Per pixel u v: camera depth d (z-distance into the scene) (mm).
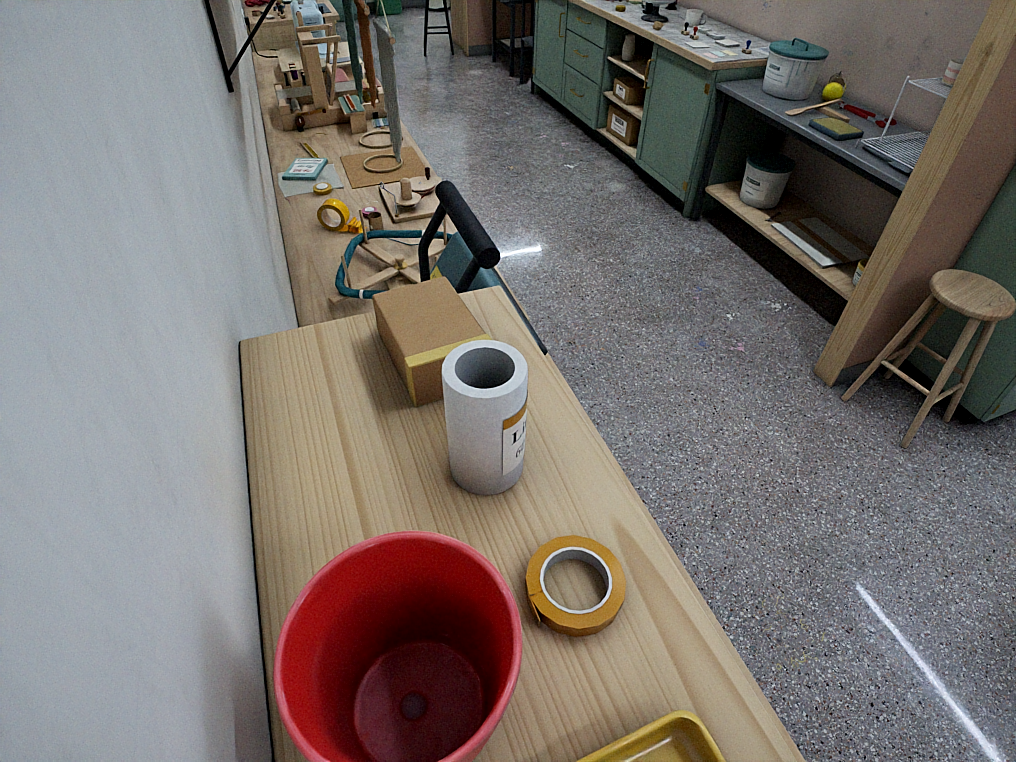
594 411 2406
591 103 4245
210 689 238
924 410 2164
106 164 273
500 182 3889
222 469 359
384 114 2635
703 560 1925
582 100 4359
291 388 489
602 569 366
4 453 140
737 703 316
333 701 282
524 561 378
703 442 2291
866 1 2664
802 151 3262
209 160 629
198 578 262
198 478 303
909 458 2235
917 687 1626
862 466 2207
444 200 793
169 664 205
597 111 4212
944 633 1738
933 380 2430
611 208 3645
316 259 1793
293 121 2517
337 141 2448
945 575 1878
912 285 2215
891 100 2685
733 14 3475
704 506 2077
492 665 295
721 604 1815
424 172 2224
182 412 304
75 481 172
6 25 192
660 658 334
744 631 1753
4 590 126
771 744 301
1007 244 2020
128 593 188
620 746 282
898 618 1776
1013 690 1611
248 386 490
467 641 319
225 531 329
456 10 6060
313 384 493
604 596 361
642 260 3222
